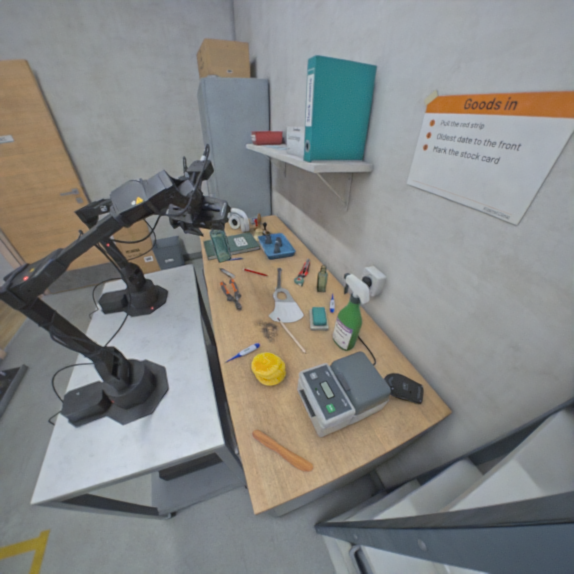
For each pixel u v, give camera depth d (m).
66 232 2.045
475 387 0.502
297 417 0.569
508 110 0.326
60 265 0.340
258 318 0.859
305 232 1.311
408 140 0.535
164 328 0.827
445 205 0.491
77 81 1.530
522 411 0.404
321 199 1.048
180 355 0.734
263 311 0.889
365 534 0.366
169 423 0.557
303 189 1.201
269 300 0.940
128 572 0.785
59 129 1.664
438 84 0.422
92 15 1.338
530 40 0.273
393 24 0.468
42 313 0.378
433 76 0.426
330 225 1.029
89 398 0.542
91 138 1.796
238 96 1.252
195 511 0.984
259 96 1.289
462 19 0.342
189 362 0.714
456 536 0.164
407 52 0.461
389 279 0.742
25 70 1.294
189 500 0.873
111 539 0.866
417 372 0.667
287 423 0.557
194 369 0.694
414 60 0.452
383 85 0.553
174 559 0.834
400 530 0.250
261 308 0.902
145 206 0.377
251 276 1.074
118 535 0.881
